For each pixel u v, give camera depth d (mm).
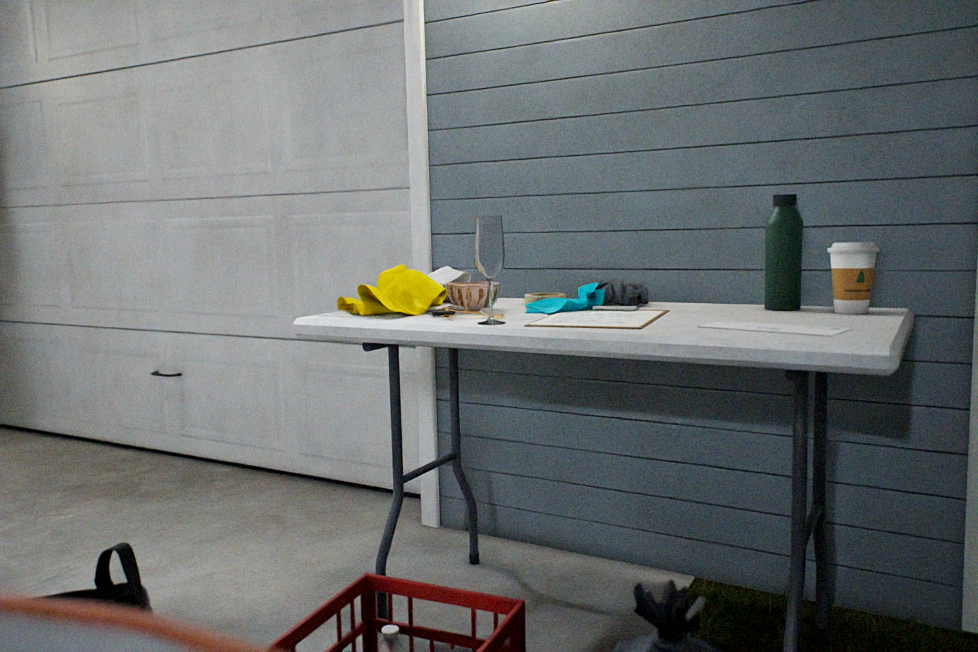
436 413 2494
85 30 3357
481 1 2257
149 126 3242
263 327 3060
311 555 2335
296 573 2216
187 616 1988
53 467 3298
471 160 2331
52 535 2552
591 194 2162
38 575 2257
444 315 1728
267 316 3042
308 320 1790
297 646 1830
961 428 1799
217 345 3194
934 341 1805
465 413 2442
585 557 2275
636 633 1851
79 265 3560
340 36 2729
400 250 2706
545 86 2191
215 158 3081
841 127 1847
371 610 1545
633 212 2110
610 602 2004
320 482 3006
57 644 437
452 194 2376
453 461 2141
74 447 3598
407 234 2684
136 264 3374
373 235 2754
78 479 3126
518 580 2138
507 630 1345
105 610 423
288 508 2734
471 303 1822
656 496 2170
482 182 2321
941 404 1813
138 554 2380
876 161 1820
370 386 2835
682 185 2039
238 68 2973
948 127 1746
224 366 3187
